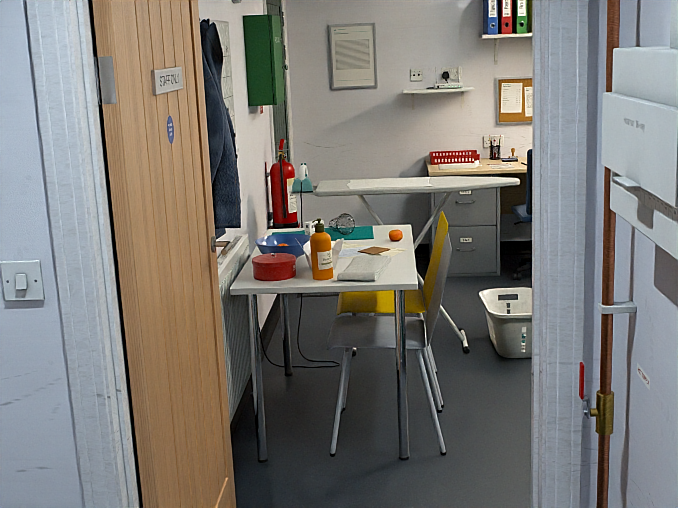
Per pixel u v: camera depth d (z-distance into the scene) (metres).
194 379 2.614
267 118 5.484
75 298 1.902
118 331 1.998
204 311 2.785
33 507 2.036
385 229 4.340
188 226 2.604
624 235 1.746
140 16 2.158
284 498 3.321
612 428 1.731
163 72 2.324
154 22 2.286
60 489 2.022
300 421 3.995
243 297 3.915
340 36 6.555
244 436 3.866
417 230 6.856
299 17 6.548
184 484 2.451
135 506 2.080
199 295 2.716
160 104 2.323
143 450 2.133
